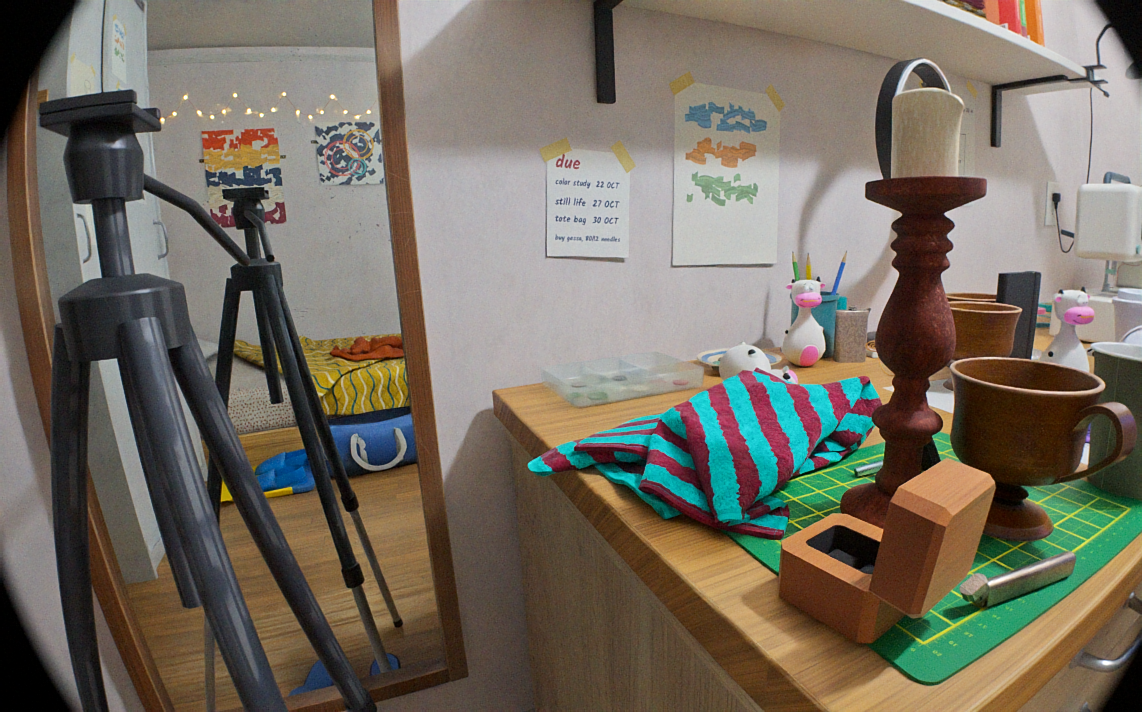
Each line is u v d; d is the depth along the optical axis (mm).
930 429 332
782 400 456
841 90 925
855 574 259
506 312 758
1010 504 338
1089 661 360
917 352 321
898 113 309
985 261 1196
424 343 693
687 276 867
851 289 1023
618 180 787
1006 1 861
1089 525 326
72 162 285
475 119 692
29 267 497
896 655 242
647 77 775
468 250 721
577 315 803
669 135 807
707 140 834
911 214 318
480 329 748
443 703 837
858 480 426
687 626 323
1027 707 345
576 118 745
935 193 289
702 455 396
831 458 452
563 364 809
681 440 438
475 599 825
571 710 671
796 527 364
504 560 832
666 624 396
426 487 731
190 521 309
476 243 723
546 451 545
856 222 997
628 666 475
